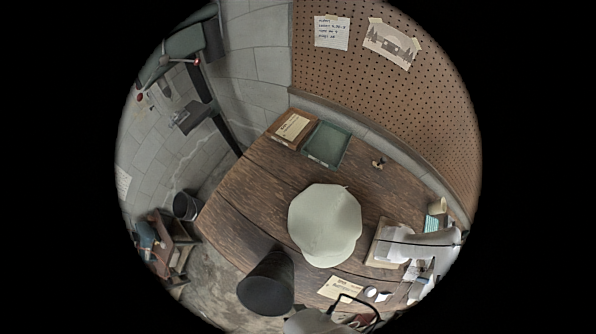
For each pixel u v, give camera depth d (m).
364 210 0.368
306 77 0.400
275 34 0.282
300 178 0.419
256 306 0.102
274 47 0.340
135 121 0.230
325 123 0.530
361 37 0.179
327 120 0.550
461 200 0.211
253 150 0.466
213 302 0.489
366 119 0.400
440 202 0.269
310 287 0.244
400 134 0.355
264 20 0.225
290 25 0.232
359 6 0.084
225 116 1.157
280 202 0.379
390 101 0.293
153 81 0.133
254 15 0.201
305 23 0.204
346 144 0.488
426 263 0.202
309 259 0.290
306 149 0.468
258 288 0.167
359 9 0.094
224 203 0.363
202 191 1.225
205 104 0.468
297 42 0.282
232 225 0.331
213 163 1.326
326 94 0.423
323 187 0.321
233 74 0.567
